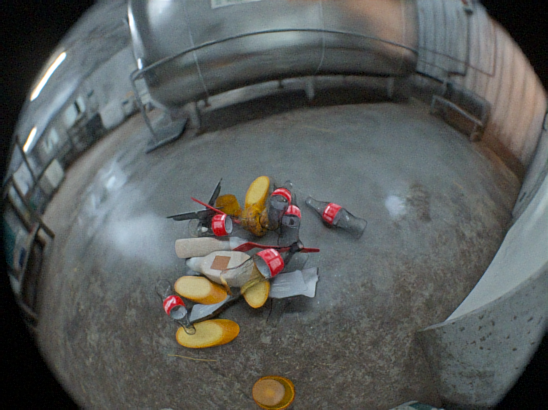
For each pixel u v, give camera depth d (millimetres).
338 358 275
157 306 362
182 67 546
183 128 1136
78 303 315
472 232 390
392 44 646
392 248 417
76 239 553
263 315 352
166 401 185
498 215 398
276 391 202
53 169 1368
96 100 2437
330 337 307
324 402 211
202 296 347
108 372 181
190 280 391
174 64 518
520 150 413
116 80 2462
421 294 325
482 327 101
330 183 585
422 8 474
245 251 458
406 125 870
